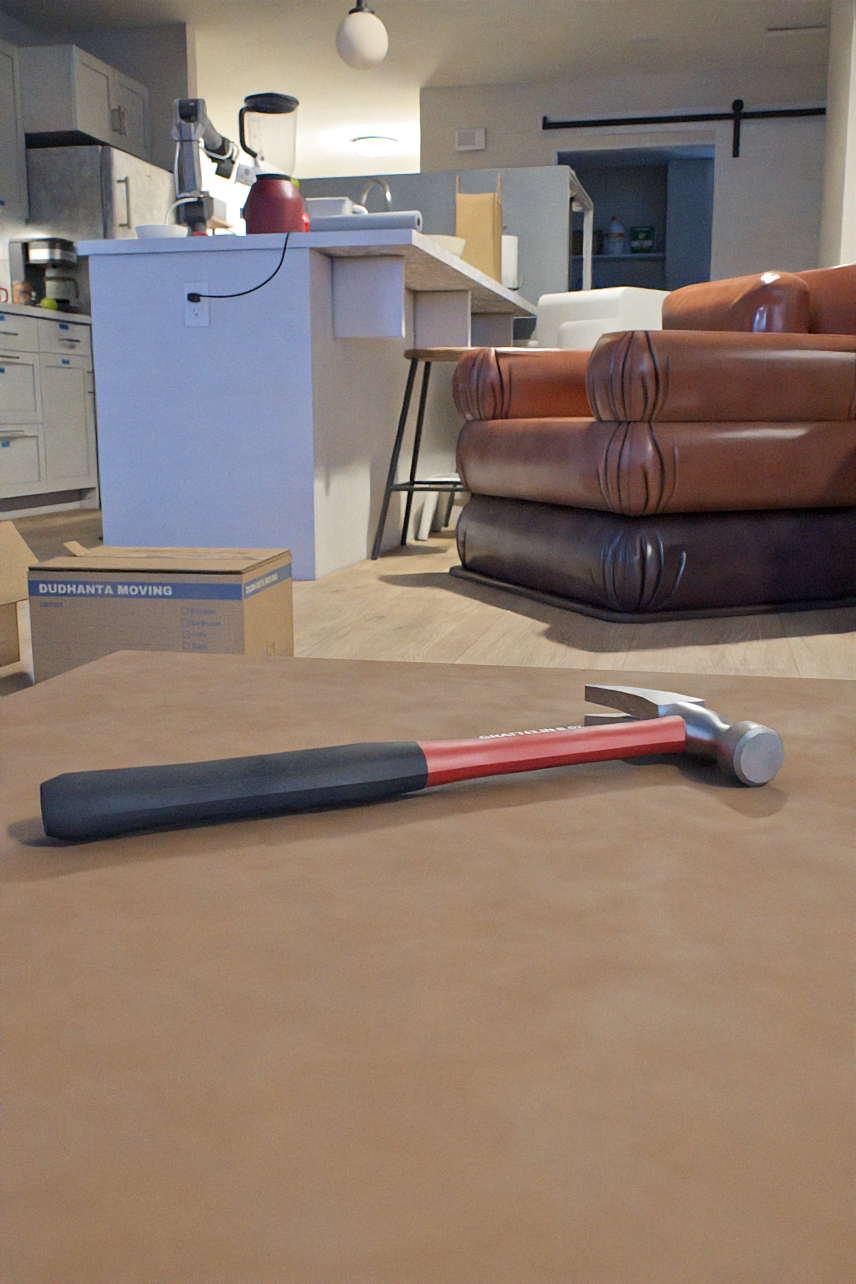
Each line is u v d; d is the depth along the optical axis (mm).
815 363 2704
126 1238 223
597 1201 233
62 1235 224
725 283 3100
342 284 3396
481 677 700
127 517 3445
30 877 398
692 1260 217
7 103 5628
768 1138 253
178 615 1947
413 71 7203
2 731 583
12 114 5671
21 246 5591
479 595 3073
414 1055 286
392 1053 287
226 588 1927
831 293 2936
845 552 2821
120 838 434
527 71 7208
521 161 7518
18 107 5703
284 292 3233
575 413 3346
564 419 2929
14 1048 290
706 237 9754
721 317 3047
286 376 3272
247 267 3242
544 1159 246
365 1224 227
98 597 1962
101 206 5751
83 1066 282
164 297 3306
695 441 2626
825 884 390
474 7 6076
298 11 6130
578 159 9690
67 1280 212
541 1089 272
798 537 2775
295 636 2508
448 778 477
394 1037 295
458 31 6455
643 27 6396
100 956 339
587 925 359
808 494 2770
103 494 3448
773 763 491
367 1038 294
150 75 6389
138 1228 226
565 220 5398
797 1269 214
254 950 343
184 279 3285
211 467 3364
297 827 445
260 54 6857
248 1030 298
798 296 2935
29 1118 261
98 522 5218
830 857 414
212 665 736
